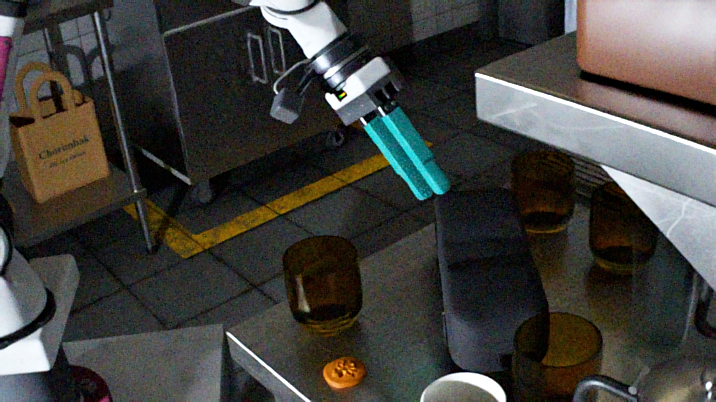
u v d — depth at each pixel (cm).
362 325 87.1
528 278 78.2
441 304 89.0
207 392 99.3
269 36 281.2
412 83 383.5
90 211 249.7
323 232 272.9
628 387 61.8
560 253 95.3
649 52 37.8
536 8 401.8
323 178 307.0
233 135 285.0
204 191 291.7
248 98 284.0
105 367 105.0
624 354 78.5
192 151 276.5
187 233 280.5
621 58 39.1
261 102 288.0
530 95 41.1
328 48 81.2
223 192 304.7
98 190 262.1
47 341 81.4
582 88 40.1
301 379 80.3
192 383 101.0
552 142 41.1
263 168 319.2
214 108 276.6
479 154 312.4
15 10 70.6
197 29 262.6
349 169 311.5
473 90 369.3
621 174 44.3
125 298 248.8
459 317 74.5
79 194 260.9
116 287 254.6
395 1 389.6
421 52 409.9
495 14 426.0
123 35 282.5
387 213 279.9
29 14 220.6
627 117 36.9
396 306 89.5
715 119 35.7
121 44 287.1
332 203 289.6
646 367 61.4
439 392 70.9
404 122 82.0
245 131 287.7
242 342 86.4
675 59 36.9
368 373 80.2
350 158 319.7
